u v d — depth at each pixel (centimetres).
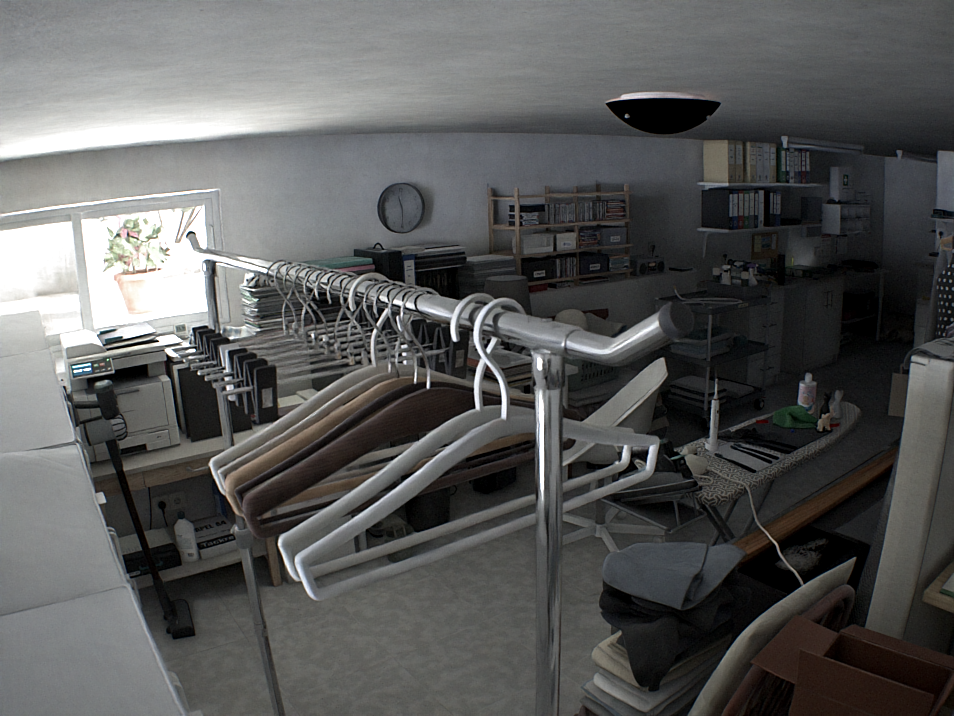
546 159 490.2
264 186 384.5
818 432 254.7
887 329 753.1
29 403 130.6
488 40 134.4
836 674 103.8
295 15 102.6
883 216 797.5
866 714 102.2
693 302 512.7
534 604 309.1
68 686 51.4
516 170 477.7
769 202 599.4
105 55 111.8
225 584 327.4
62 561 70.5
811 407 275.8
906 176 761.9
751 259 644.8
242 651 276.5
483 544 363.9
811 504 220.6
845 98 214.7
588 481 76.5
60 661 54.6
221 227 377.1
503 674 262.7
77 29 90.0
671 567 172.1
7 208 308.2
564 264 472.5
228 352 84.7
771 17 106.1
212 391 306.4
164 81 150.7
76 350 273.7
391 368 83.9
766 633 133.5
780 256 603.9
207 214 371.1
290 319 374.4
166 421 295.3
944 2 81.5
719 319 588.1
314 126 330.1
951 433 145.6
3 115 158.6
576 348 53.0
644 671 159.7
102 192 335.1
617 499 223.6
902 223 779.4
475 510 402.0
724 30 120.2
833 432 255.2
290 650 278.4
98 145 300.8
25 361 167.5
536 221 452.6
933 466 147.0
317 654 276.3
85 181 328.8
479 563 345.6
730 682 138.7
